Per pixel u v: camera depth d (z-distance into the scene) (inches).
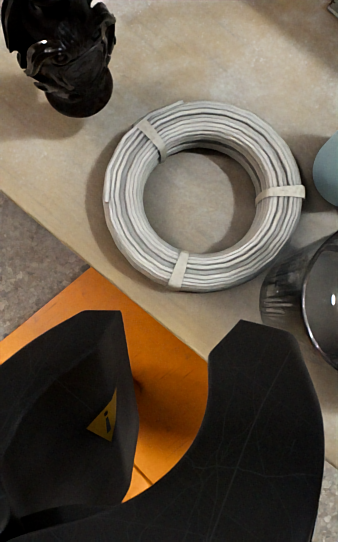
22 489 3.95
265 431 3.62
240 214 12.22
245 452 3.44
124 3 12.26
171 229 12.21
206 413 3.81
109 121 12.23
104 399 5.27
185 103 10.97
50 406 4.38
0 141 12.21
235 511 3.05
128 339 41.58
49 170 12.21
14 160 12.21
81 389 4.81
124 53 12.25
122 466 6.14
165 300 12.19
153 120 10.87
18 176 12.20
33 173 12.21
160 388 41.56
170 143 11.12
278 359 4.57
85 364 4.75
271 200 10.93
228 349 4.73
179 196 12.22
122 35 12.25
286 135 12.24
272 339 4.95
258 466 3.33
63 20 7.67
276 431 3.62
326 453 12.17
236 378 4.25
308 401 3.96
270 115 12.25
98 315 5.62
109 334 5.29
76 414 4.84
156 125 10.88
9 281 42.07
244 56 12.26
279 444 3.50
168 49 12.25
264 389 4.10
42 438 4.32
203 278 10.84
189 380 41.57
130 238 10.82
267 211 10.97
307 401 3.95
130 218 10.86
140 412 41.53
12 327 42.04
